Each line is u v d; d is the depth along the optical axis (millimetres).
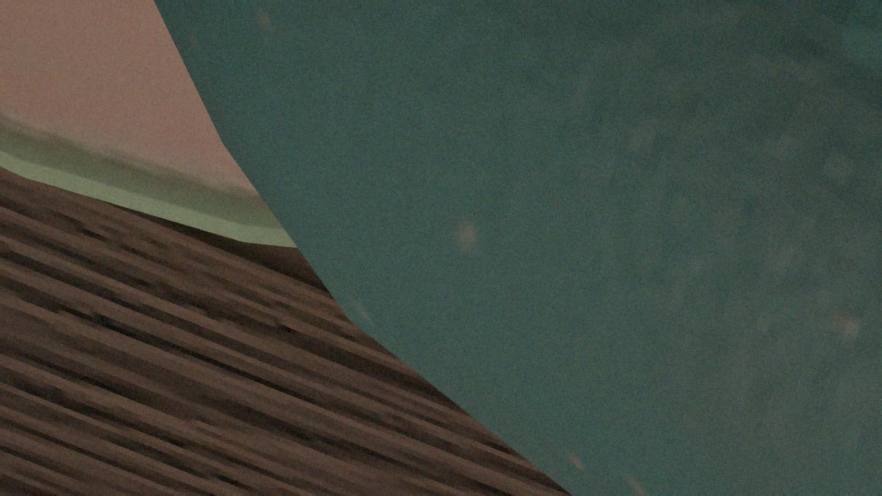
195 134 91
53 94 90
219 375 121
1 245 120
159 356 121
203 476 121
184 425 121
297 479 122
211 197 91
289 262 121
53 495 121
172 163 91
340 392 122
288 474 122
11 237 120
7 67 90
